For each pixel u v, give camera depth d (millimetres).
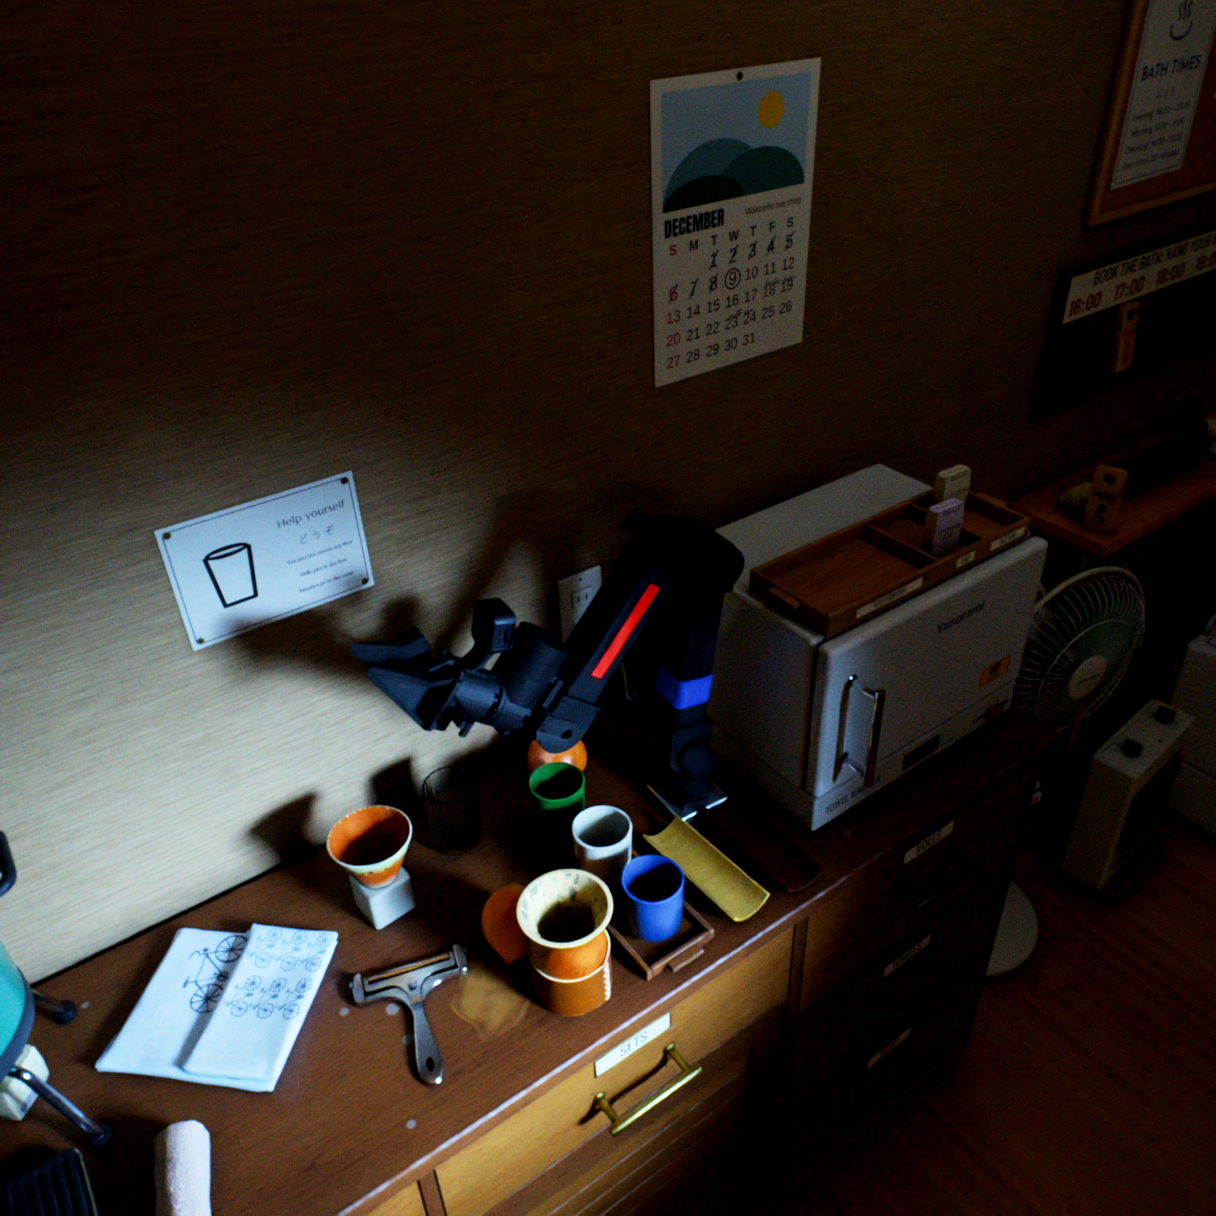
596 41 1062
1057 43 1476
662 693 1243
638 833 1311
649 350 1284
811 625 1164
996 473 1894
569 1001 1080
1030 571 1312
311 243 982
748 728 1314
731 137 1213
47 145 826
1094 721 2697
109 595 1018
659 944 1160
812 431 1536
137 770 1121
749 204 1273
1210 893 2217
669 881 1173
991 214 1558
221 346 975
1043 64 1479
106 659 1045
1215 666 2174
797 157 1285
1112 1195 1708
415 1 941
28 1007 950
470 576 1274
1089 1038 1945
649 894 1194
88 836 1122
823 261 1393
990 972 2049
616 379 1273
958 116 1423
